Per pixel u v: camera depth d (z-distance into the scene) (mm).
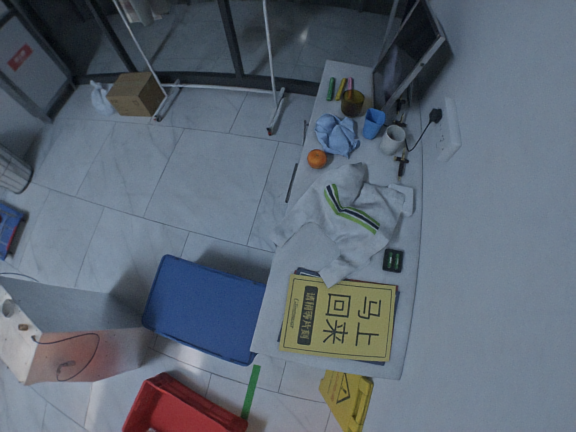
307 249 706
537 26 264
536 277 253
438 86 727
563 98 229
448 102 593
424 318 555
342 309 633
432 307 533
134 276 1472
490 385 269
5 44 1280
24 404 1079
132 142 1884
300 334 613
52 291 915
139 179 1742
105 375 947
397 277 666
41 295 805
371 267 680
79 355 767
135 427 1015
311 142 839
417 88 937
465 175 509
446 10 660
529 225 288
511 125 353
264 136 1832
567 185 223
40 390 1137
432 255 606
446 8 659
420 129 854
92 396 1160
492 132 414
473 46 493
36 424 1032
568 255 207
